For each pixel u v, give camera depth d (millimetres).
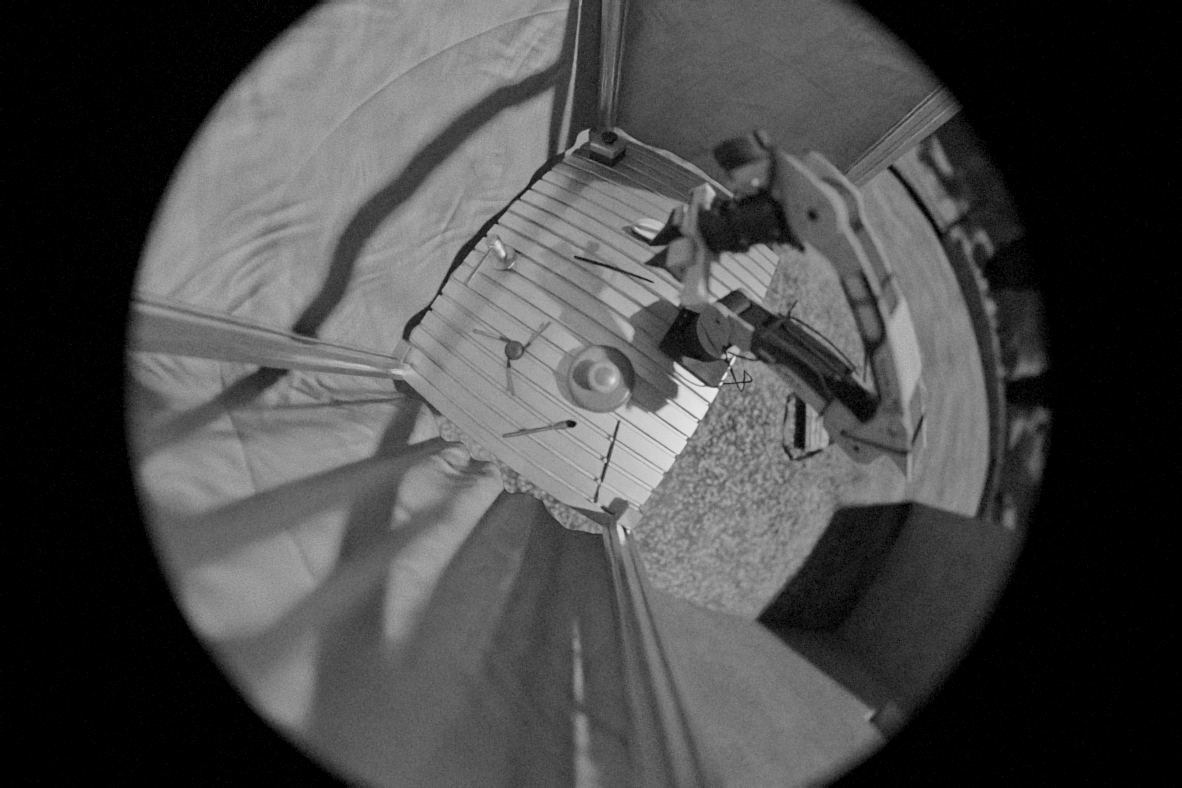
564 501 475
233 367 106
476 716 61
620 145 456
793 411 1198
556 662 153
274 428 133
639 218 501
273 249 126
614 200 503
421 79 127
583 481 477
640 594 245
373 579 121
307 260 187
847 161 205
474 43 118
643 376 486
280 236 126
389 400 398
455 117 223
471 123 255
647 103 377
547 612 219
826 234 123
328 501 144
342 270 255
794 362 247
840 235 114
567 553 381
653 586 1151
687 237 256
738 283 497
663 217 502
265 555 52
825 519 1168
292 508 107
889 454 133
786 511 1172
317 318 247
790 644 831
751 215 188
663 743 52
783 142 281
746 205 188
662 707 84
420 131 202
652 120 424
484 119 266
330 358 264
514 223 499
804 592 1138
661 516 1171
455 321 489
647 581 283
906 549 940
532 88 272
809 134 222
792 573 1150
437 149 254
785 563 1155
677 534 1167
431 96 163
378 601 108
